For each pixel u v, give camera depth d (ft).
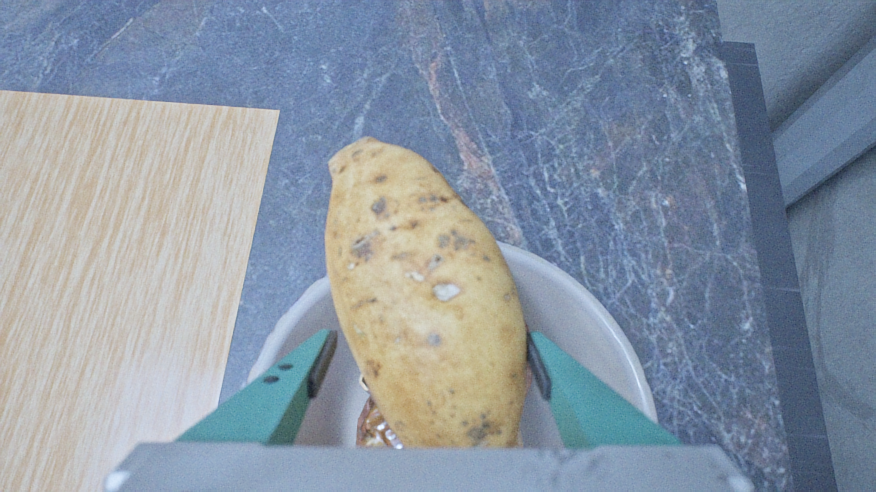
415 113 1.497
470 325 0.452
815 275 2.505
